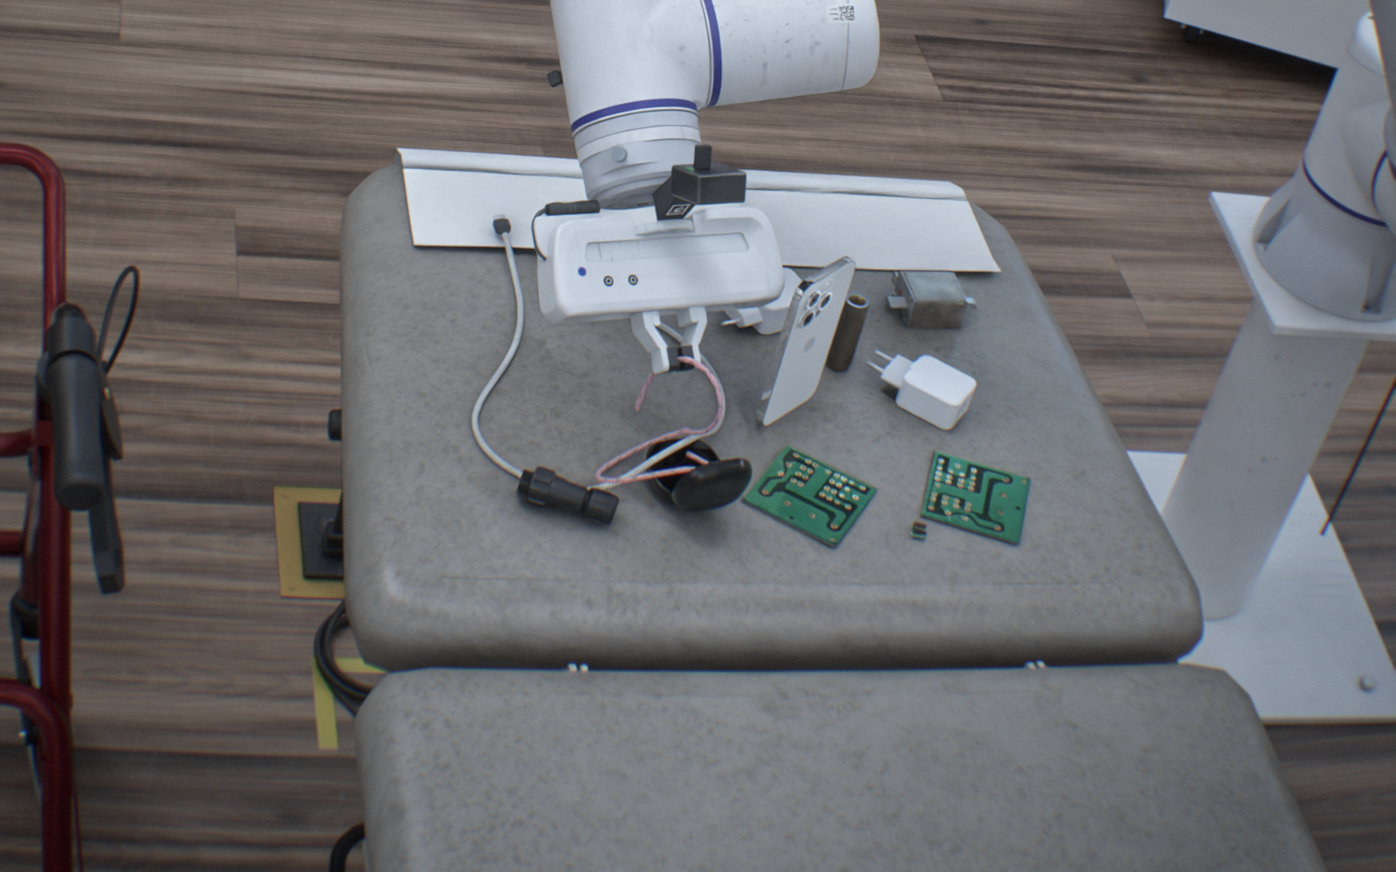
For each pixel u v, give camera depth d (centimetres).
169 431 265.3
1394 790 252.8
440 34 346.1
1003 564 182.7
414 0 352.4
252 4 342.8
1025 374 203.6
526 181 212.4
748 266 186.7
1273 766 169.4
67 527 177.1
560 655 170.2
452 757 155.7
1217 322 323.8
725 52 186.4
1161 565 186.0
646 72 184.2
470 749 156.6
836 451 190.0
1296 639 270.0
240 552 251.8
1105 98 368.4
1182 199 348.4
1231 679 176.9
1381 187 230.9
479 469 180.3
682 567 175.8
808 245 212.8
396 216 205.1
